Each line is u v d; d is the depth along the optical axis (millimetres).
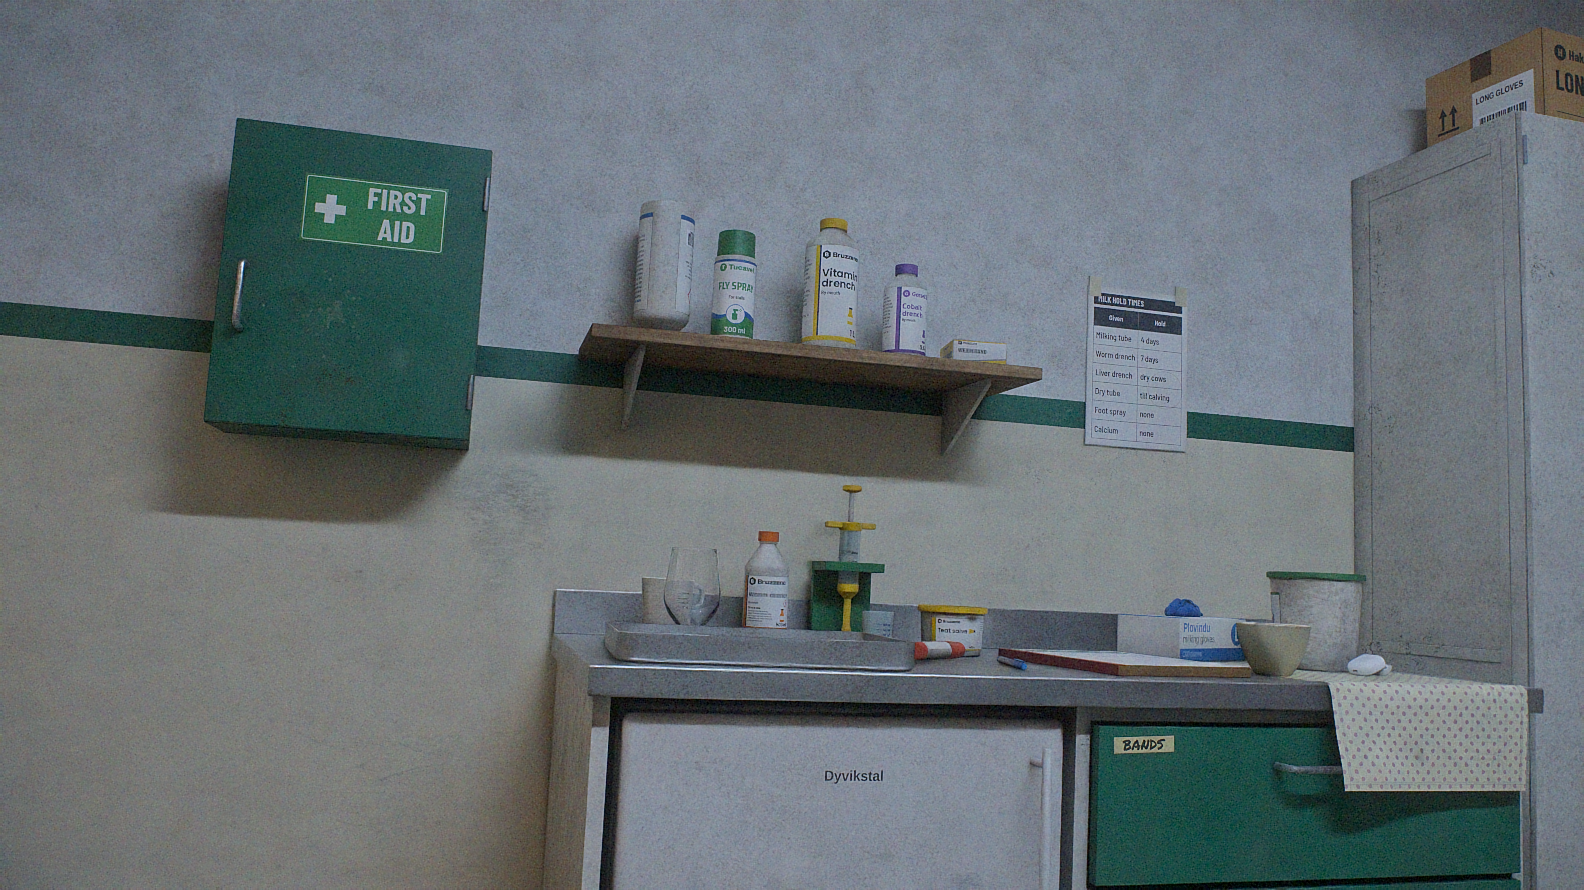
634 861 1342
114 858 1718
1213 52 2353
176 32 1853
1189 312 2279
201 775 1760
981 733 1465
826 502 2053
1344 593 1824
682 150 2049
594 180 2004
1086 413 2195
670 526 1979
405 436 1739
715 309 1855
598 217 1999
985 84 2213
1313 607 1828
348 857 1801
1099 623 2146
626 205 2014
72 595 1738
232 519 1806
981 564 2116
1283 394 2316
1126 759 1496
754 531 2015
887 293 1988
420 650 1858
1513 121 2022
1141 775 1500
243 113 1868
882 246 2127
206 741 1766
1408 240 2242
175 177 1832
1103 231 2247
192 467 1798
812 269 1943
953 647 1707
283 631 1809
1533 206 1996
